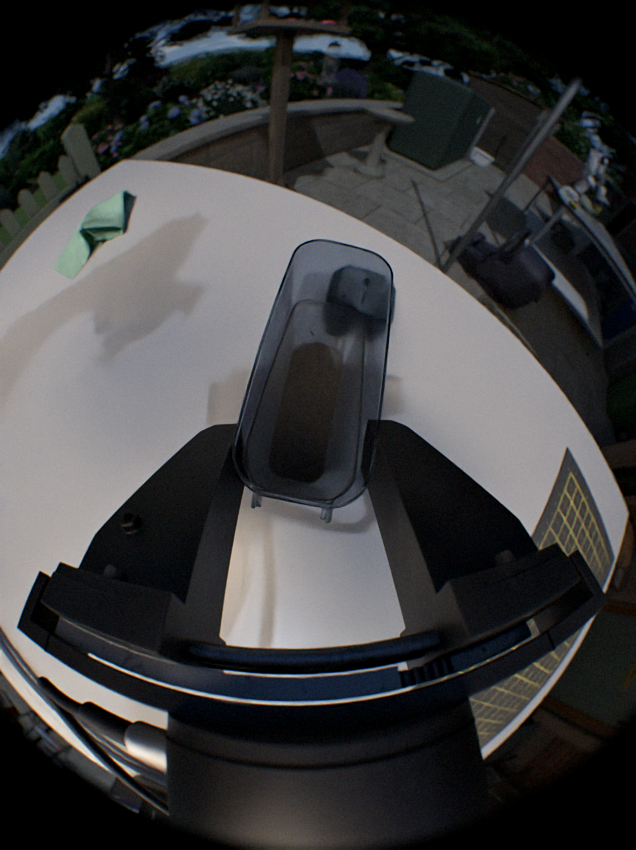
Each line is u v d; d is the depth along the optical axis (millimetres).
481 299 876
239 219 228
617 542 213
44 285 182
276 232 228
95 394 171
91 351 177
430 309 228
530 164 2896
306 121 1132
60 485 149
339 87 1224
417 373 210
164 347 187
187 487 69
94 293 189
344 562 172
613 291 2016
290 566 167
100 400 171
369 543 177
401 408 201
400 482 73
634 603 540
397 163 1860
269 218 232
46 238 198
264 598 159
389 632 162
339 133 1484
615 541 213
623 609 669
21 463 142
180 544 52
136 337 186
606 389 1592
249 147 1077
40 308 176
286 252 222
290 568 166
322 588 166
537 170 2904
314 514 177
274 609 158
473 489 69
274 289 210
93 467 159
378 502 89
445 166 1992
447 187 1866
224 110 920
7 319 163
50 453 152
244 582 160
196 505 64
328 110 1096
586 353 1610
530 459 210
